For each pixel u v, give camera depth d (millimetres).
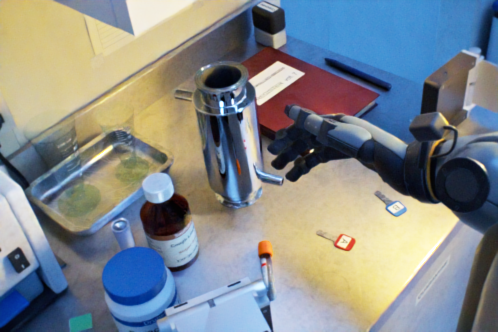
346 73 1016
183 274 741
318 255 742
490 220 459
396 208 782
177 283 732
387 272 714
